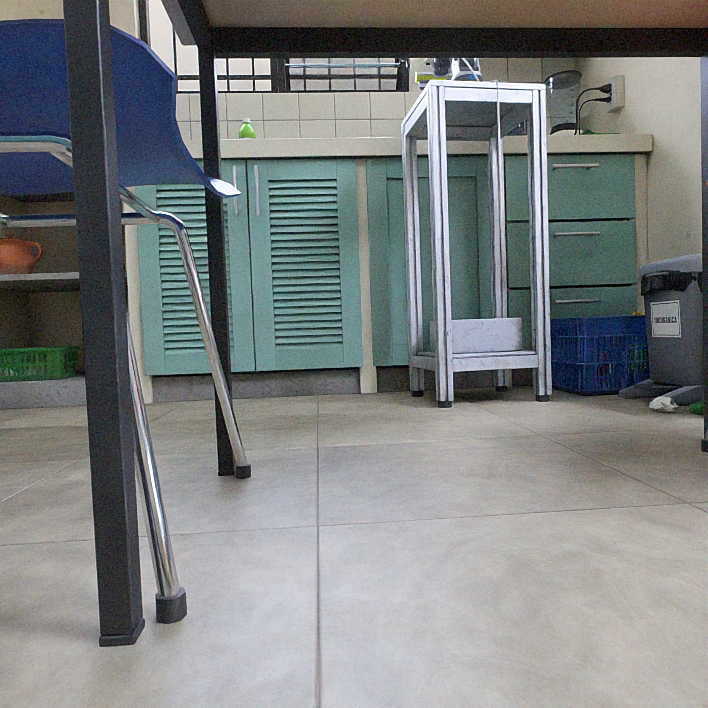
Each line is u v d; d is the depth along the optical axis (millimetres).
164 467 994
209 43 868
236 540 627
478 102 1586
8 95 499
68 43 399
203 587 513
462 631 423
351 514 703
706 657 379
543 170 1617
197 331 1961
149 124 560
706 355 984
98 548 416
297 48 900
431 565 543
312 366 1993
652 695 343
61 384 1970
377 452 1054
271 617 454
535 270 1632
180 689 365
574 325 1768
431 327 1834
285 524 674
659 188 2003
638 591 475
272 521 687
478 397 1808
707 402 987
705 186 970
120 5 2435
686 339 1485
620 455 957
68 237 2460
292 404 1805
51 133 487
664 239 1986
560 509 692
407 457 1003
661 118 1975
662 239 1998
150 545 458
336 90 2565
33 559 594
